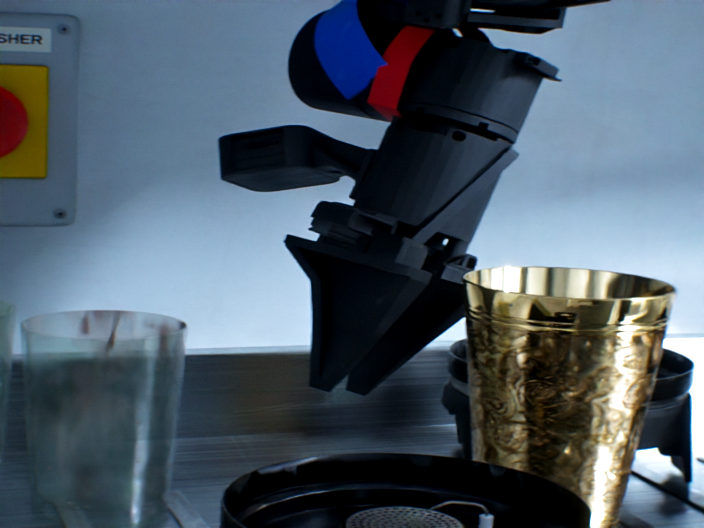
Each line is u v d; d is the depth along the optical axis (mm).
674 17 882
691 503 727
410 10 637
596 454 621
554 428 615
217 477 743
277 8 800
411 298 626
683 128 901
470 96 638
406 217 637
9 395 776
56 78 707
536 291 684
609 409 615
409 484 562
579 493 626
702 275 930
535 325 603
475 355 632
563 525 520
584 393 609
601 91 877
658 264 917
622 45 875
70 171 720
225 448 798
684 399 736
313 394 835
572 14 859
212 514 683
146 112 789
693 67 894
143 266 808
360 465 562
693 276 928
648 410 714
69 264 794
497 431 629
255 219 823
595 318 598
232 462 771
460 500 556
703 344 916
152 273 810
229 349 824
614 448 624
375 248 608
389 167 645
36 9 758
